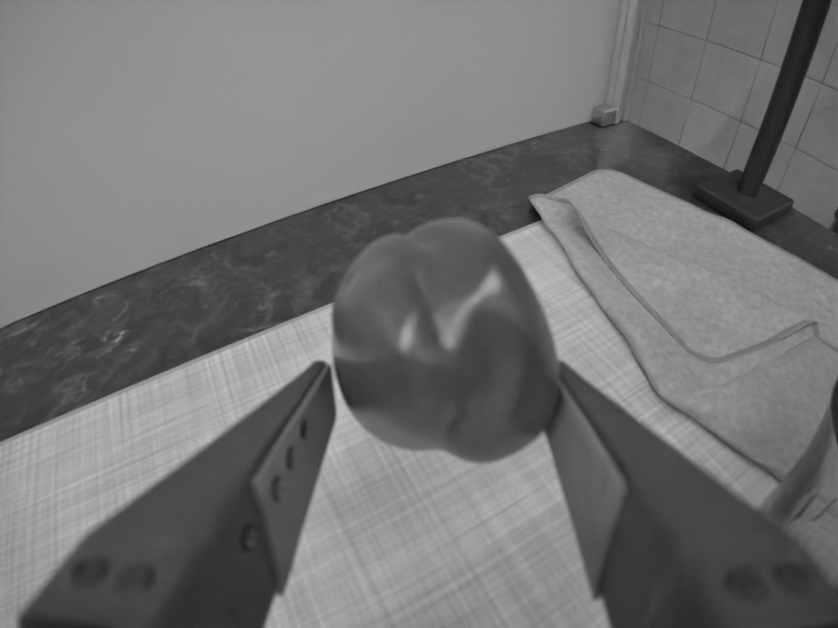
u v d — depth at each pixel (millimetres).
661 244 323
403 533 199
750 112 1285
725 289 273
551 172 404
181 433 242
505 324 74
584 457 80
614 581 66
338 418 242
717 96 1365
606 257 306
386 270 80
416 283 80
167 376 271
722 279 277
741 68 1249
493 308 74
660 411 230
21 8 212
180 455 232
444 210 373
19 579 188
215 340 290
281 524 75
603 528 69
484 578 183
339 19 302
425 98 373
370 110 358
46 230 294
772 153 312
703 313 270
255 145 332
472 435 87
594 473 75
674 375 236
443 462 221
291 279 326
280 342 283
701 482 60
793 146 1203
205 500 59
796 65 264
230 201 350
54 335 306
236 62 290
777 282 288
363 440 232
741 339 254
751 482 198
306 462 91
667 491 59
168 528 54
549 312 284
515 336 74
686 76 1437
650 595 54
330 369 113
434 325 77
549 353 81
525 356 75
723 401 213
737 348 250
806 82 1090
